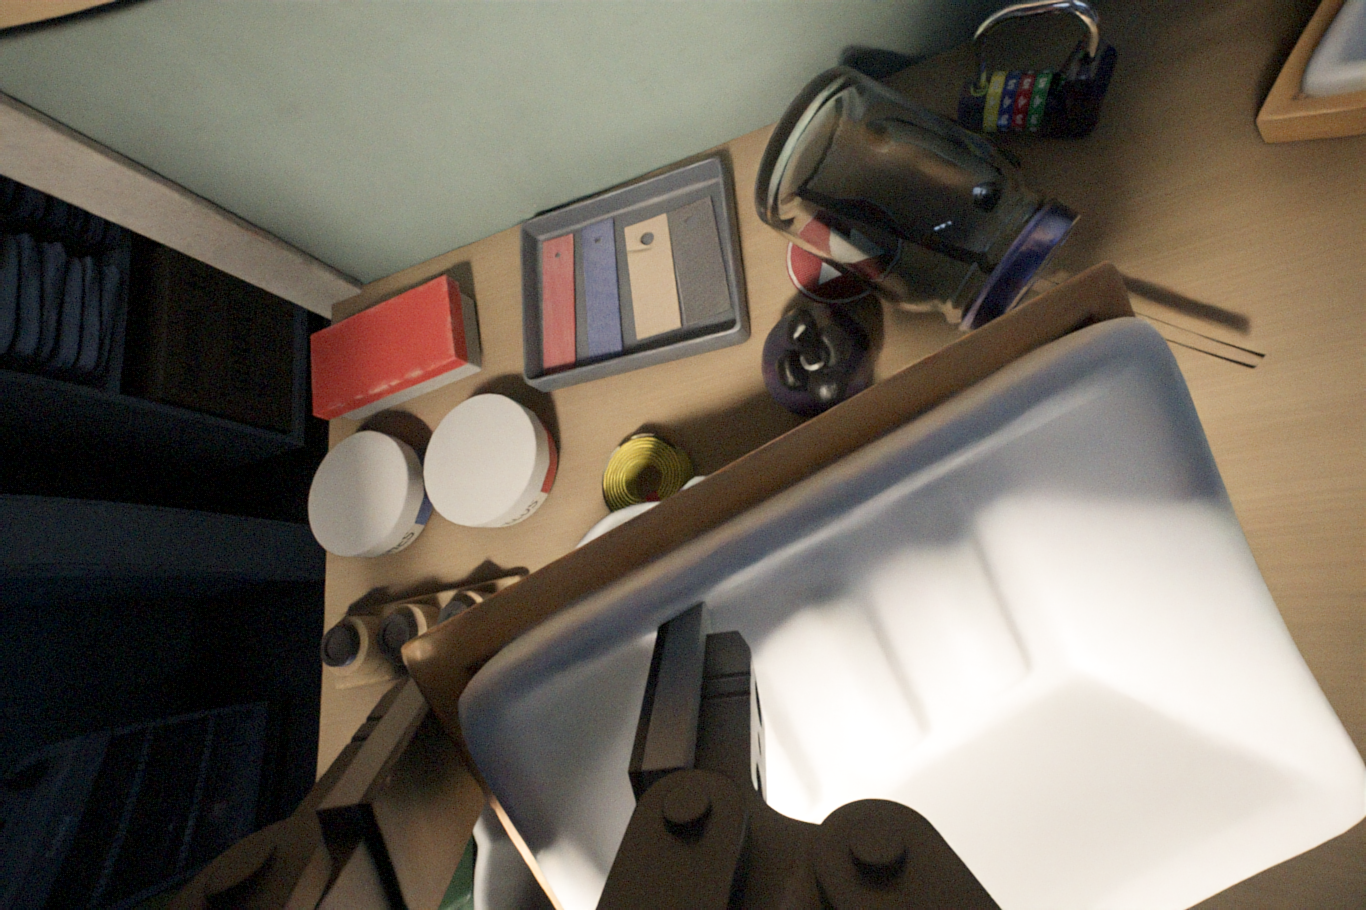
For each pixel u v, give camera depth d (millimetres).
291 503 1797
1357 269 338
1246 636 114
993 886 119
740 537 93
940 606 131
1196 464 107
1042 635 138
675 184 477
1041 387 99
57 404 1367
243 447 1666
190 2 364
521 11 376
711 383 443
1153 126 382
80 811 1344
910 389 109
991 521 132
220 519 1483
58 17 375
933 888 61
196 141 435
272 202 486
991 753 133
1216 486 108
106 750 1375
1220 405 340
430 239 545
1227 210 360
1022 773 129
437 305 500
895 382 108
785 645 126
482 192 502
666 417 450
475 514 445
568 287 497
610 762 108
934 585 130
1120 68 396
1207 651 119
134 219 478
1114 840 119
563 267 502
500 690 89
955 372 110
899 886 61
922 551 128
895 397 109
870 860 62
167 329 1516
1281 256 348
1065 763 128
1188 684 125
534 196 514
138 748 1404
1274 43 373
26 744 1479
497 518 441
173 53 386
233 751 1533
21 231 1433
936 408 108
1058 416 115
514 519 459
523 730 93
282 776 1599
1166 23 393
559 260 505
